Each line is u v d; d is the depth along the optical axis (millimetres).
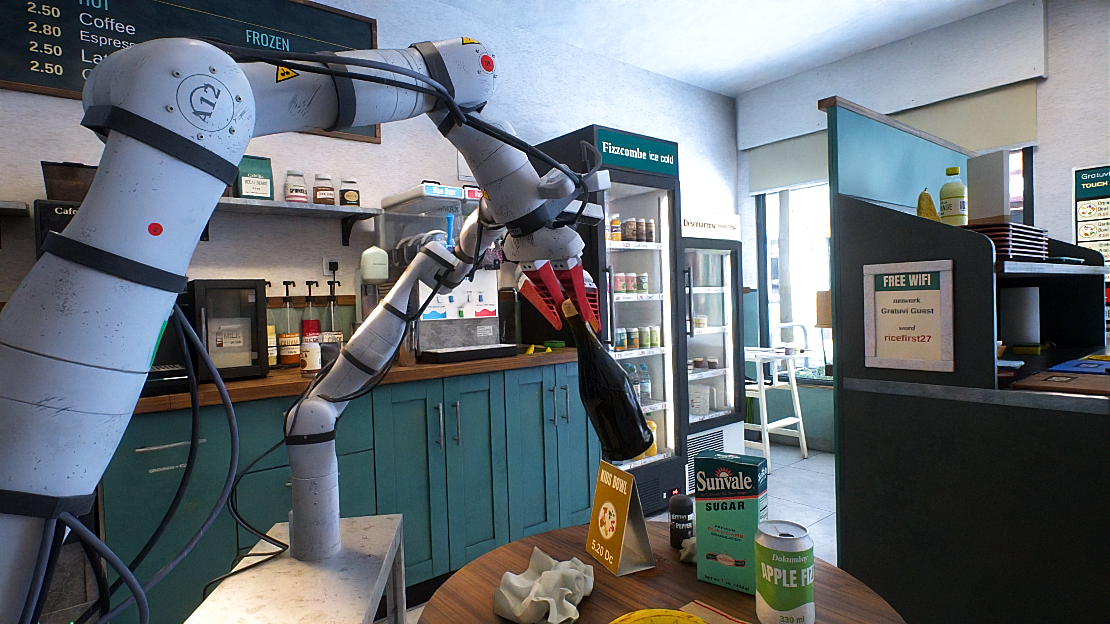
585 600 779
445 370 2232
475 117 722
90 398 390
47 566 376
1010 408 1218
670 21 3293
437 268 1286
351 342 1265
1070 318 2083
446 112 692
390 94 575
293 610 1023
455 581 844
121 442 1627
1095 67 3010
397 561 1444
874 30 3490
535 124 3388
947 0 3153
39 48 2022
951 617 1316
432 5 2977
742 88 4404
